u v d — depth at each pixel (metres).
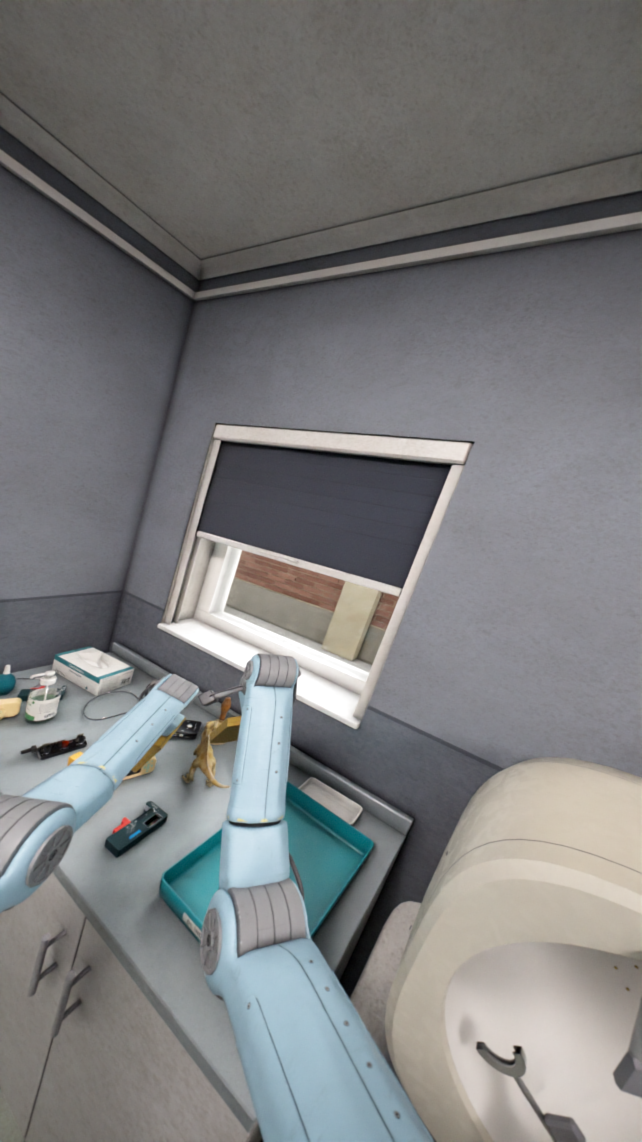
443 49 0.550
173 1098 0.501
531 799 0.471
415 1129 0.249
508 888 0.378
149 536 1.366
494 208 0.777
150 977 0.528
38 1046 0.690
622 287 0.679
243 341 1.140
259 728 0.554
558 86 0.567
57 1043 0.655
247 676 0.618
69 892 0.628
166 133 0.770
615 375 0.683
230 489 1.206
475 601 0.802
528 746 0.751
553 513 0.731
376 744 0.915
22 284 0.909
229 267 1.158
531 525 0.750
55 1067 0.659
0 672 1.202
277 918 0.412
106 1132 0.579
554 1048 0.459
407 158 0.723
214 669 1.196
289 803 0.880
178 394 1.289
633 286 0.671
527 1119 0.412
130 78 0.677
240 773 0.523
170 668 1.304
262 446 1.147
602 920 0.338
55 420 1.066
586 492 0.704
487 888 0.388
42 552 1.168
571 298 0.718
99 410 1.146
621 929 0.331
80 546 1.254
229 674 1.163
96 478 1.213
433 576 0.848
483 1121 0.394
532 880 0.368
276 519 1.107
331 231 0.944
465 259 0.816
